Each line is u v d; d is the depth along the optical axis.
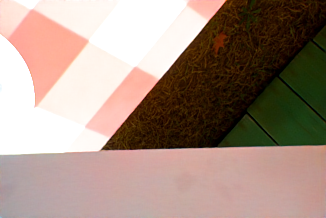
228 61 1.781
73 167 0.056
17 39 0.231
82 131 0.275
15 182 0.053
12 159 0.059
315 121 1.781
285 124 1.828
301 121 1.804
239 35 1.740
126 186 0.051
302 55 1.857
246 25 1.730
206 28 1.655
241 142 1.888
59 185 0.051
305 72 1.837
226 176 0.053
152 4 0.253
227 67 1.800
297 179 0.051
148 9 0.253
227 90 1.864
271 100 1.872
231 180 0.052
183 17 0.265
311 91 1.812
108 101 0.272
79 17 0.239
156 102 1.735
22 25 0.229
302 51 1.860
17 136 0.229
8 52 0.217
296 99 1.830
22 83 0.225
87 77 0.258
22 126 0.230
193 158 0.058
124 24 0.252
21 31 0.230
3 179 0.053
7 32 0.227
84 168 0.056
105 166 0.056
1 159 0.060
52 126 0.265
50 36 0.237
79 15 0.238
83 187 0.051
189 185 0.051
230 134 1.916
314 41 1.852
